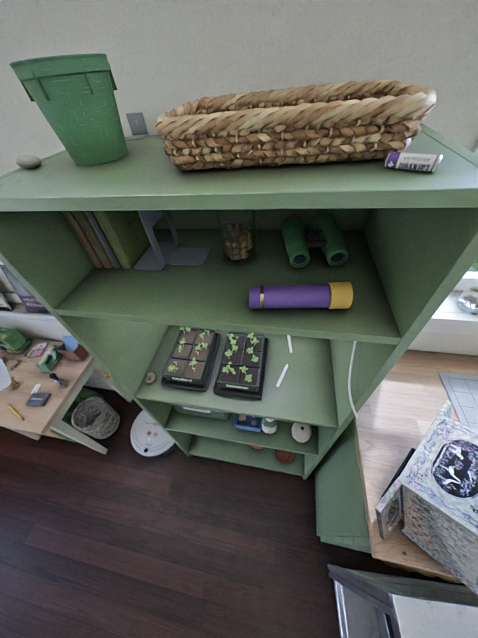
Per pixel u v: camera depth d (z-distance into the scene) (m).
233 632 0.979
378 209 0.509
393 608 0.528
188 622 1.006
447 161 0.264
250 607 1.020
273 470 1.282
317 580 1.055
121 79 0.476
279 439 0.973
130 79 0.474
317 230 0.523
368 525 0.593
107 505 1.307
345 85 0.374
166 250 0.611
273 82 0.440
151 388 0.815
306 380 0.786
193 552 1.150
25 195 0.313
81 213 0.483
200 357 0.830
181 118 0.269
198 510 1.258
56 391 1.136
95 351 0.614
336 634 0.953
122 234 0.534
